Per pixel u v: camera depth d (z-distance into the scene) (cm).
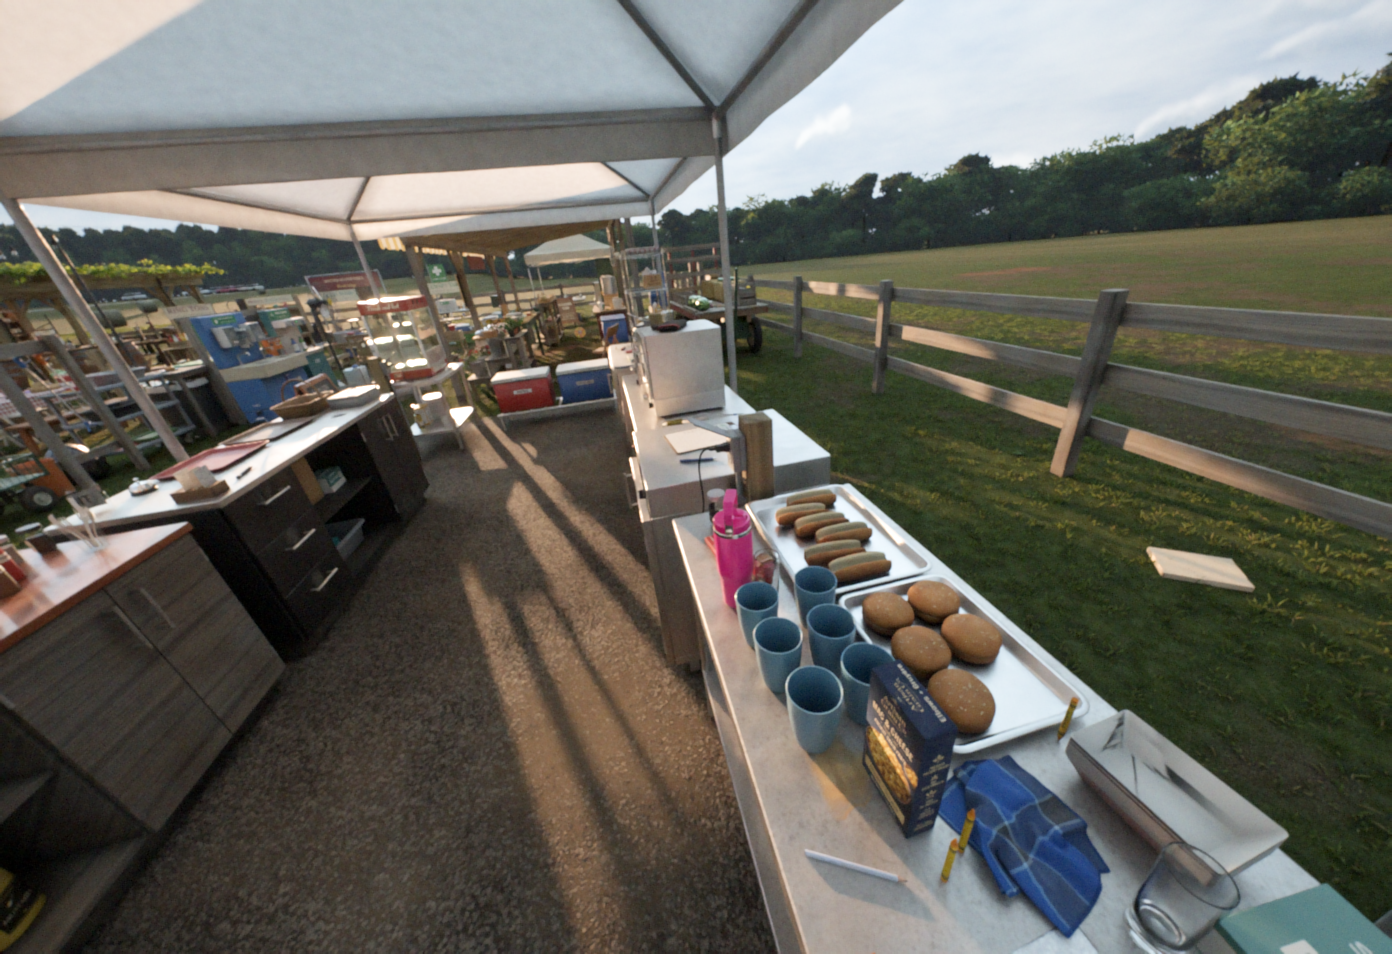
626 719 176.0
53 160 182.1
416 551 301.9
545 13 166.7
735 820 141.1
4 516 426.4
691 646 179.1
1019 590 216.7
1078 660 179.6
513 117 209.2
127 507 184.8
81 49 151.0
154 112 177.1
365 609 251.7
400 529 329.6
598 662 202.7
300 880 137.3
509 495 366.3
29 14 139.9
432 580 270.6
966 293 377.4
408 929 124.5
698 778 153.6
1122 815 57.5
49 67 155.0
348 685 204.0
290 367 635.3
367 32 159.8
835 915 52.6
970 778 62.8
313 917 128.9
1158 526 254.0
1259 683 165.9
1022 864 53.4
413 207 447.7
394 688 200.1
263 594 202.4
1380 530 187.8
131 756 141.1
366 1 150.5
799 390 559.8
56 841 136.0
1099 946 48.5
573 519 321.3
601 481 374.2
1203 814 55.2
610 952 116.6
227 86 170.4
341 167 202.6
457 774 162.5
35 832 133.1
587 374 517.2
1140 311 257.6
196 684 164.4
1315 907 45.4
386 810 153.5
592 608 235.3
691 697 182.2
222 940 126.1
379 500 310.3
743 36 163.6
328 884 135.7
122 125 181.1
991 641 79.8
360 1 150.2
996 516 277.3
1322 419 197.9
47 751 124.2
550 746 168.8
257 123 190.7
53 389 654.5
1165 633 189.3
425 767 165.9
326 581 229.1
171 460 538.1
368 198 425.2
